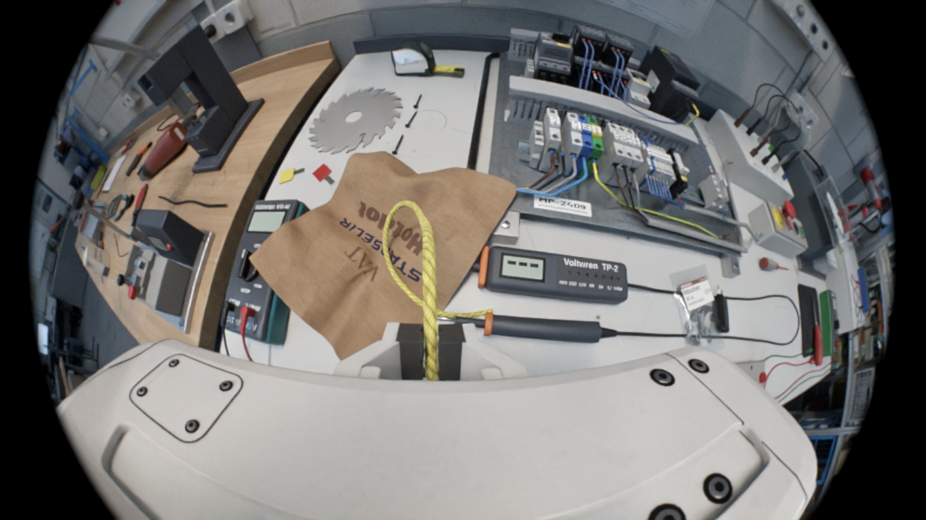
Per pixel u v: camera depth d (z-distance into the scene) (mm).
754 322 252
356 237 295
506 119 336
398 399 50
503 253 266
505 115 339
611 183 296
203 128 300
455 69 404
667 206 293
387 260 278
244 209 345
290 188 334
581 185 300
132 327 245
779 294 264
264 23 352
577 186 300
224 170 360
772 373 215
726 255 276
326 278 260
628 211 289
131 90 300
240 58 427
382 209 295
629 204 285
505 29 415
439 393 53
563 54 284
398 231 299
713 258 292
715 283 279
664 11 255
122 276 192
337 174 339
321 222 287
